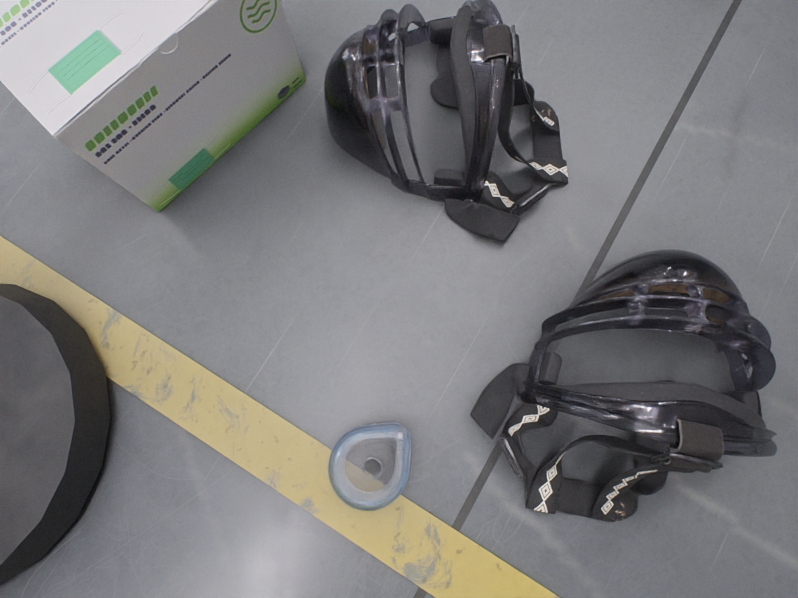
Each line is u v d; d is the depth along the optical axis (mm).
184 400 380
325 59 441
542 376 350
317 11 451
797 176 403
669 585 343
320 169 418
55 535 351
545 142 414
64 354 358
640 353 377
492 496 359
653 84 425
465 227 398
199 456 372
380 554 352
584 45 435
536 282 391
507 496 359
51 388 348
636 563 347
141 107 323
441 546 352
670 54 430
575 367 376
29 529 331
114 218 415
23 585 357
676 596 341
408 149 419
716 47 430
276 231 408
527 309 387
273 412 375
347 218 408
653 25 437
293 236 406
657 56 430
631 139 415
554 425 368
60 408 346
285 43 382
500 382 366
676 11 439
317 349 386
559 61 432
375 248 402
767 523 349
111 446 375
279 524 360
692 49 431
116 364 387
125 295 400
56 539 354
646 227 398
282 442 371
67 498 346
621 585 344
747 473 357
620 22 439
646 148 412
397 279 396
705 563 345
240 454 370
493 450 365
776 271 387
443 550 351
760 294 384
